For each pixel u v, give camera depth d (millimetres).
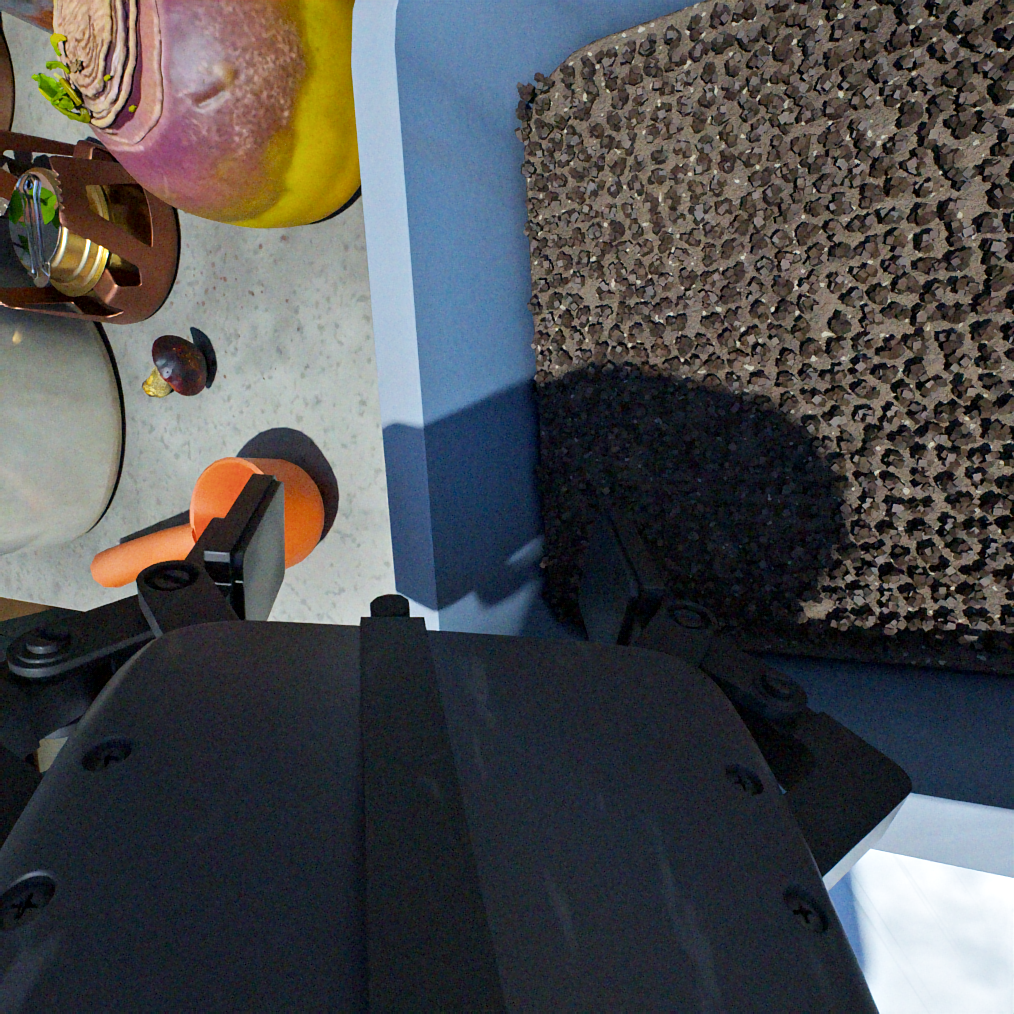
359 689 93
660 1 196
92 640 114
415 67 181
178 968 58
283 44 243
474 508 208
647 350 213
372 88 178
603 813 79
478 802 77
